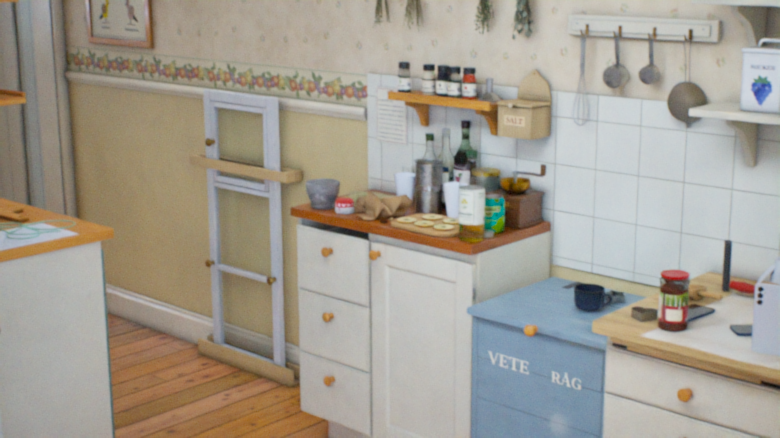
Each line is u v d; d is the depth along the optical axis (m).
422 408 3.762
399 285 3.736
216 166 4.763
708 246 3.397
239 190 4.723
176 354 5.070
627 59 3.481
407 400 3.803
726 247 3.175
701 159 3.364
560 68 3.648
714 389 2.804
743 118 3.047
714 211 3.364
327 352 4.020
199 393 4.627
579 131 3.631
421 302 3.683
